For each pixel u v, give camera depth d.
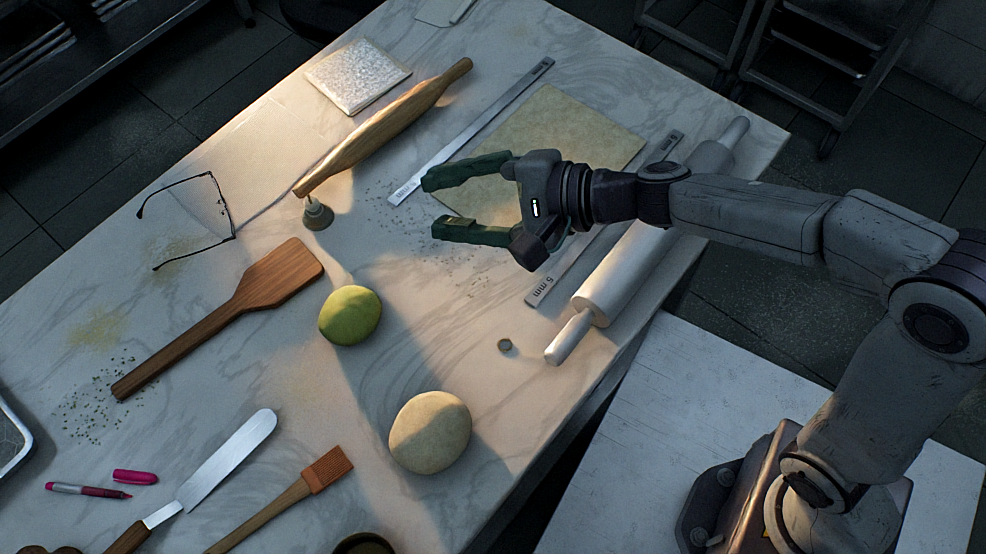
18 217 2.083
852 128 2.169
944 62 2.168
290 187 1.046
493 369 0.897
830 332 1.830
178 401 0.885
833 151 2.125
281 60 2.377
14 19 2.112
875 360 0.462
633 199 0.579
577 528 0.948
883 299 0.418
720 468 0.938
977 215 1.999
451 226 0.659
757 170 1.042
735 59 2.108
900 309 0.402
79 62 2.096
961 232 0.393
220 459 0.838
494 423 0.862
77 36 2.154
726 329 1.843
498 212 1.009
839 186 2.060
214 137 1.101
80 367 0.911
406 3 1.243
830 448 0.576
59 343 0.930
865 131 2.162
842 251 0.425
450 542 0.794
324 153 1.077
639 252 0.904
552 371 0.893
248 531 0.796
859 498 0.606
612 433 1.011
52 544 0.801
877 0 1.870
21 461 0.836
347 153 1.025
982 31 2.019
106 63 2.091
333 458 0.834
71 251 1.002
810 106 2.022
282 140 1.093
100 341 0.930
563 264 0.964
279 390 0.890
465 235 0.660
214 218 1.023
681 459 0.990
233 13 2.504
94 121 2.266
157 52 2.417
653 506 0.959
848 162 2.104
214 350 0.919
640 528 0.946
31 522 0.814
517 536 1.601
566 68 1.154
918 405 0.456
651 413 1.025
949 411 0.442
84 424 0.873
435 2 1.239
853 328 1.834
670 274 0.958
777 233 0.455
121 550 0.774
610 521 0.951
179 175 1.064
